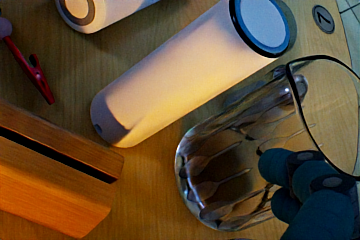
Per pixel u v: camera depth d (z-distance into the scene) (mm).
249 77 584
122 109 415
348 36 2235
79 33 466
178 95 390
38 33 441
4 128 358
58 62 442
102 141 439
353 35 2263
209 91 386
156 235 436
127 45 495
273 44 364
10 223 369
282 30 377
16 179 352
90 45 469
